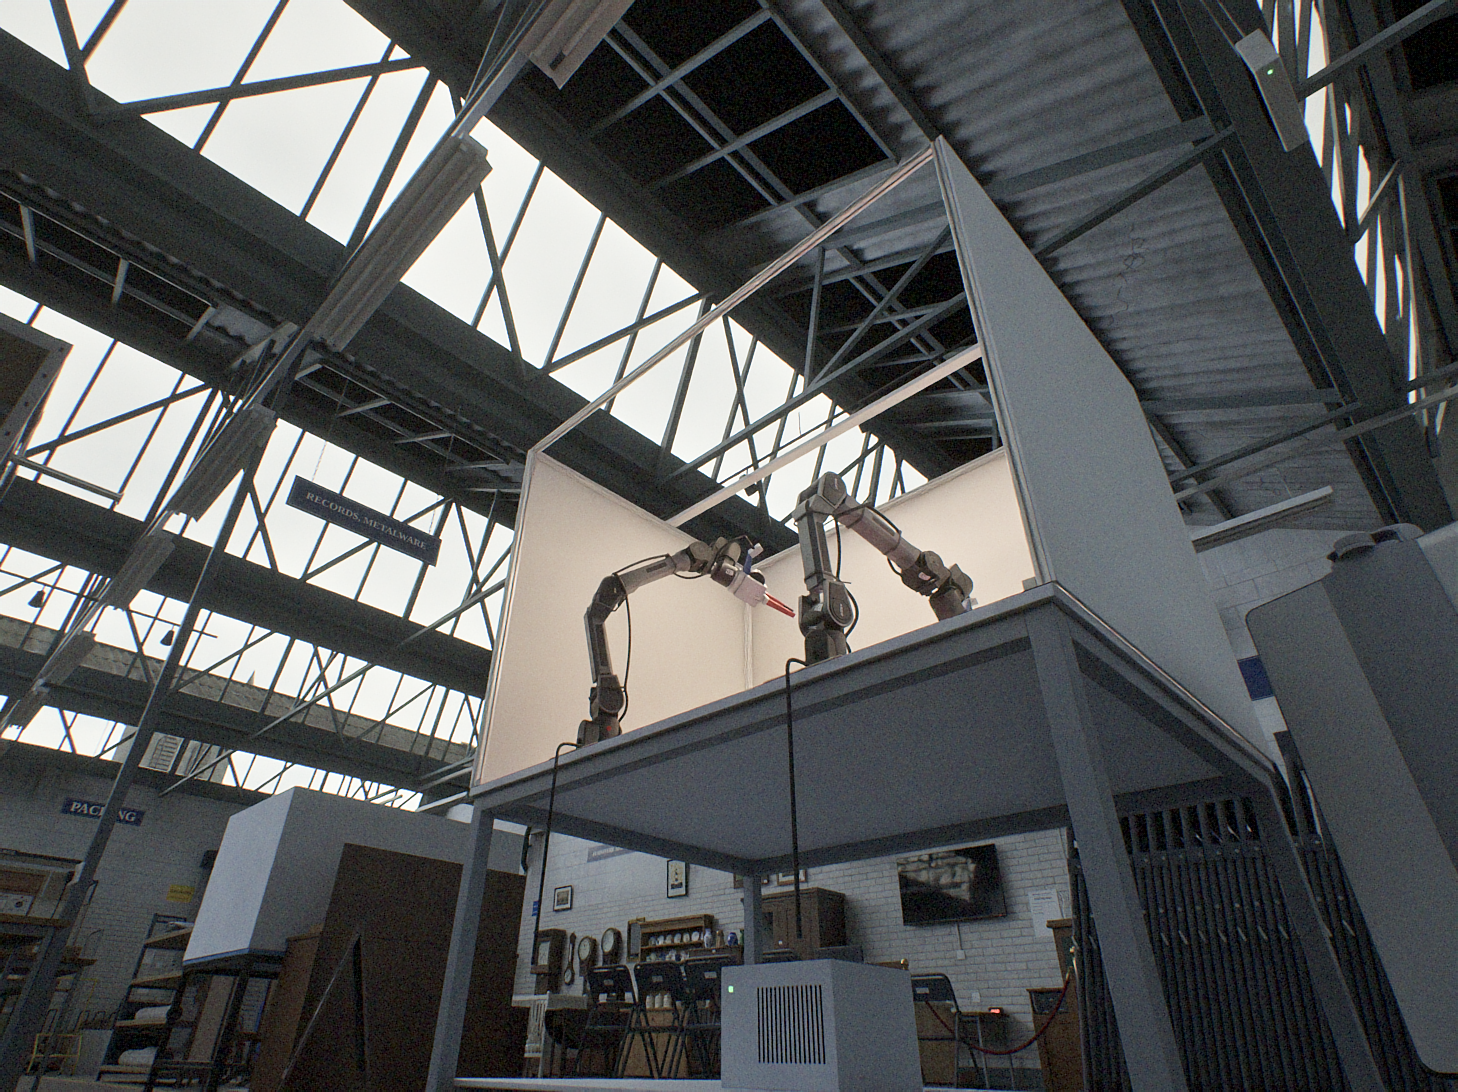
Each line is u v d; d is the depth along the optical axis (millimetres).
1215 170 4340
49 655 10270
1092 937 2378
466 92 5598
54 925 3306
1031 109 4433
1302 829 2205
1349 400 5523
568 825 2006
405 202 3621
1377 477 6584
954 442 8648
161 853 14189
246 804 15343
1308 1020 2034
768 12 4361
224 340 7293
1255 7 3509
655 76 5157
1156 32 3796
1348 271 4650
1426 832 929
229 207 4596
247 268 4659
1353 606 1042
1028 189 4772
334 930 4914
